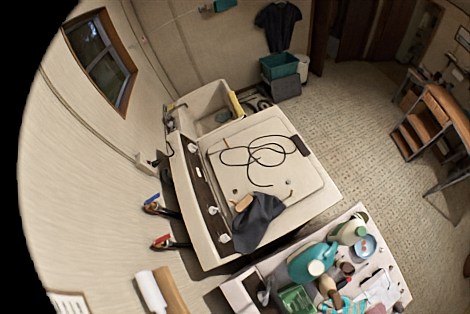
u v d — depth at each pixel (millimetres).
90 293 88
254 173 771
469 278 952
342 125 2031
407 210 1564
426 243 1376
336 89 2325
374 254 624
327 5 1287
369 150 1881
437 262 1245
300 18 1513
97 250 181
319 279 484
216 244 540
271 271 617
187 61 1441
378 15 1708
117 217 311
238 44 1595
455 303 845
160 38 994
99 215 238
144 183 538
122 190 382
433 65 1483
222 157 809
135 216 402
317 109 2141
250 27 1446
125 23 426
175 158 650
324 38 1766
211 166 813
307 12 1487
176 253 533
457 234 1337
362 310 496
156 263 386
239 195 731
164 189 694
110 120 387
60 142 123
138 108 652
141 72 750
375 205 1612
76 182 179
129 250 300
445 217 1470
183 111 1222
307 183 748
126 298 184
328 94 2271
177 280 434
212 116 1454
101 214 248
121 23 372
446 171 1740
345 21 1798
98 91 300
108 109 375
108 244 230
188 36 1176
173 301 255
